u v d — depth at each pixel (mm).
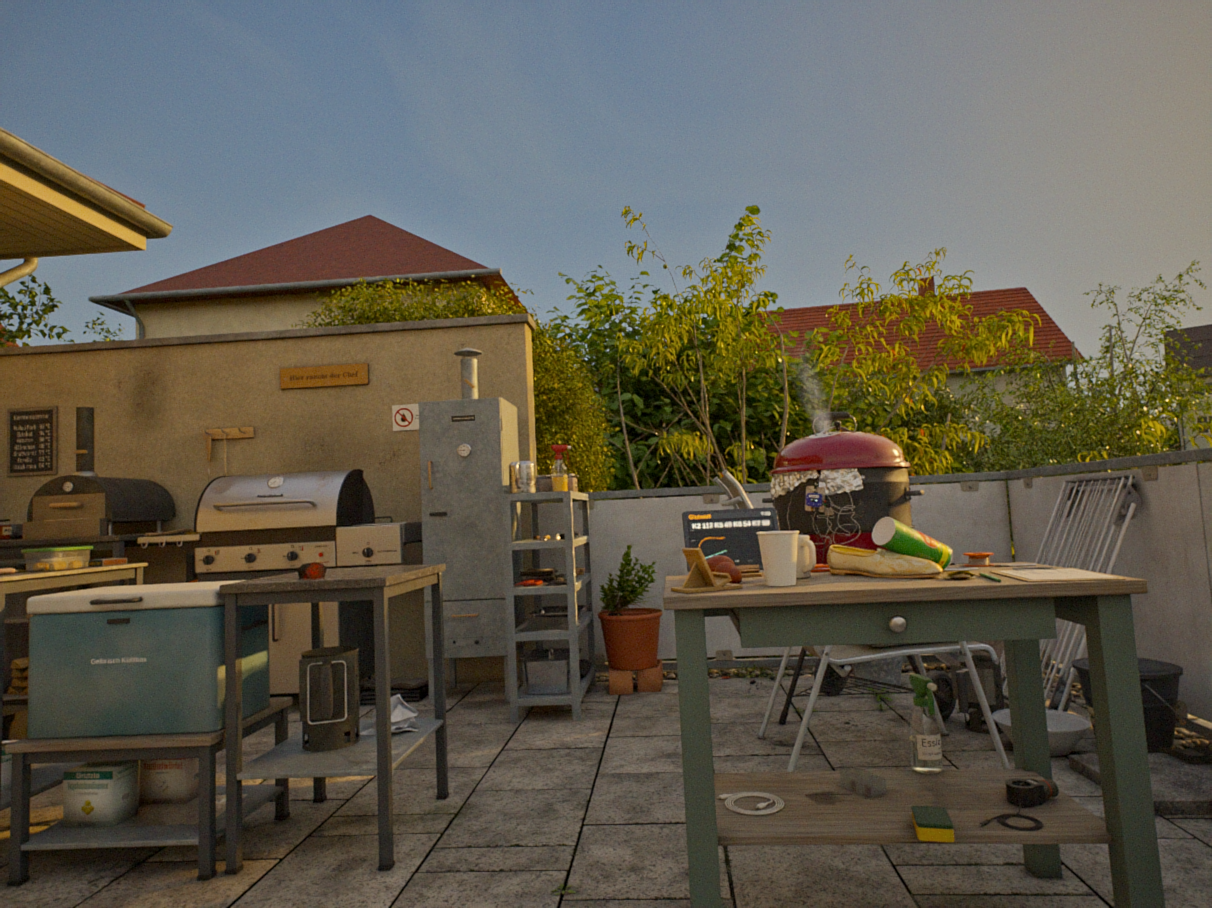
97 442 4630
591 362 9814
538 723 3410
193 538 3915
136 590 2223
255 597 2131
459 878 1976
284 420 4546
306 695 2232
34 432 4653
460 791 2607
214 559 3851
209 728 2111
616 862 2024
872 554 1761
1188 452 2731
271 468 4532
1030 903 1739
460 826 2311
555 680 3500
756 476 9327
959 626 1537
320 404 4535
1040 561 3483
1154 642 2992
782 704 3536
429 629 3863
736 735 3090
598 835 2199
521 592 3481
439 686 2567
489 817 2369
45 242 5229
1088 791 2370
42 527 3983
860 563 1779
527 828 2271
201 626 2131
